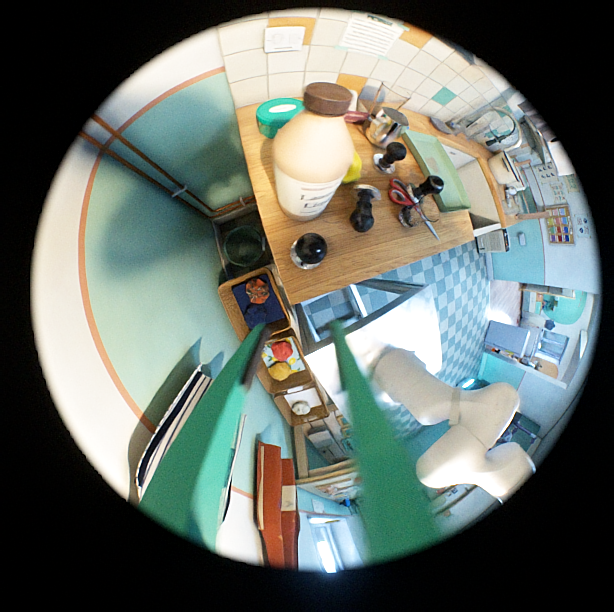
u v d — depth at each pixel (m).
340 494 0.531
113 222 0.175
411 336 0.446
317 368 0.406
